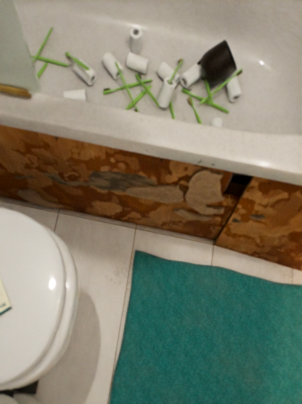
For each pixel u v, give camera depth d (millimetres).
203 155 935
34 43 1470
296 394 1335
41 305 937
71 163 1145
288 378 1350
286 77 1432
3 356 901
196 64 1417
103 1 1476
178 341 1371
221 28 1465
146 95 1425
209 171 1022
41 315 931
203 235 1462
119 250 1461
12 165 1235
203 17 1456
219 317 1401
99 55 1466
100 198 1335
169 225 1438
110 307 1400
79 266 1438
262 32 1429
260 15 1388
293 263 1424
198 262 1460
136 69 1429
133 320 1382
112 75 1416
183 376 1339
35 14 1502
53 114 945
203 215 1286
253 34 1444
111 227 1486
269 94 1441
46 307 937
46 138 1044
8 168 1261
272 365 1361
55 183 1295
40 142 1070
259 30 1429
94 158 1091
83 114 948
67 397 1310
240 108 1424
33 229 991
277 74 1446
